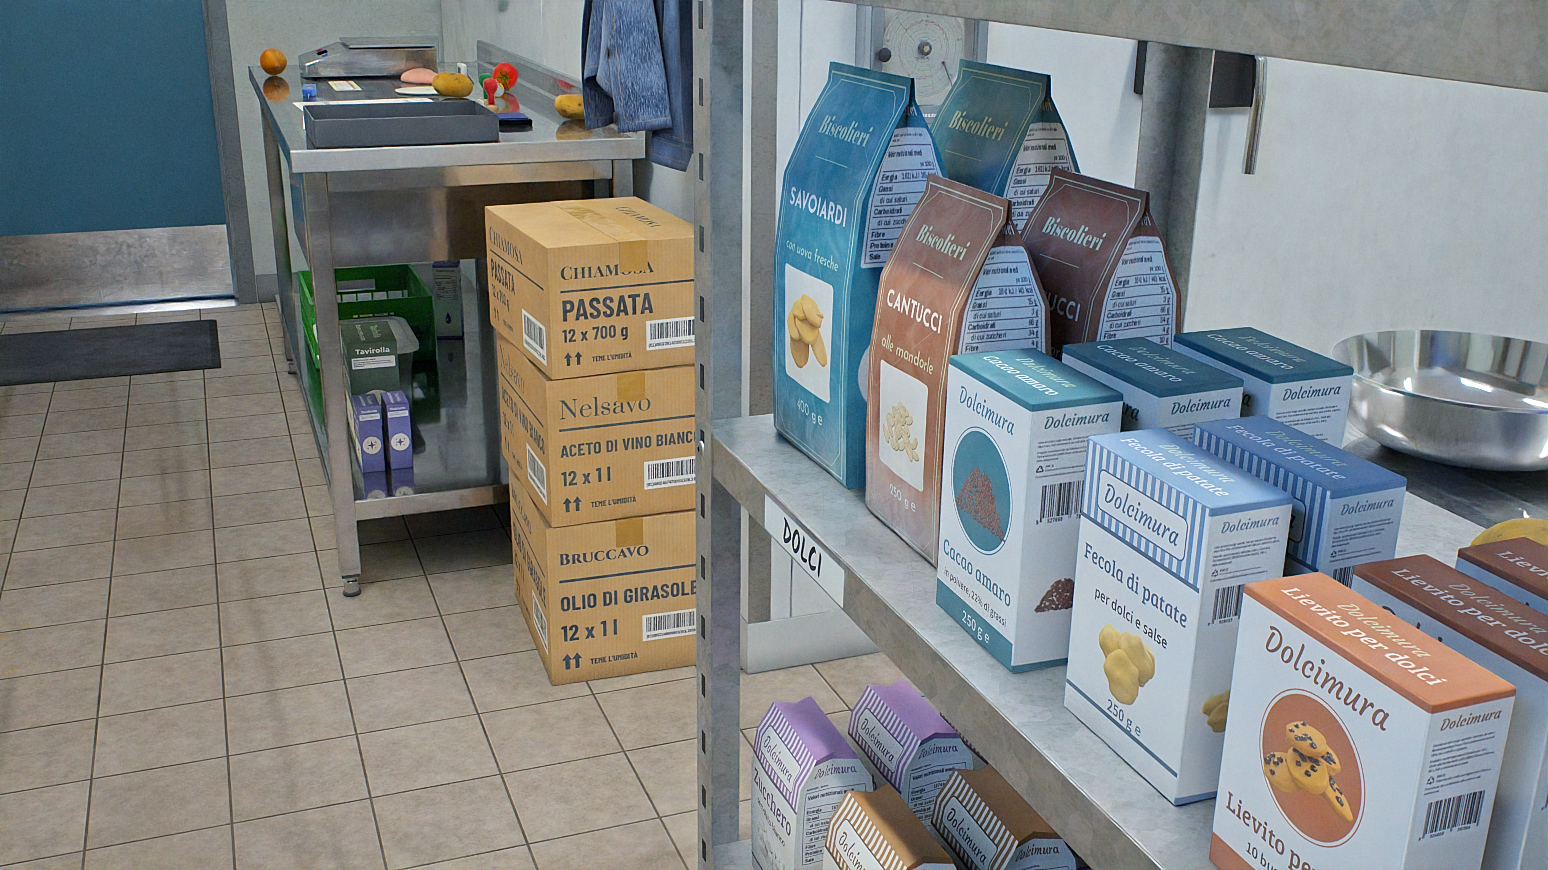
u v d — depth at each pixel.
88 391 4.170
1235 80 2.472
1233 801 0.563
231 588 2.957
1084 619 0.670
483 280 4.462
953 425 0.757
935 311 0.811
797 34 2.306
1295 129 2.588
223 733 2.431
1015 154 0.927
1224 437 0.652
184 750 2.380
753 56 2.287
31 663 2.650
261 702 2.529
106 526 3.249
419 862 2.105
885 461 0.885
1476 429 1.067
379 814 2.217
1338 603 0.527
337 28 4.966
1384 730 0.480
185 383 4.253
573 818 2.213
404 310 3.724
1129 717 0.644
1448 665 0.484
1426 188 2.737
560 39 3.467
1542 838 0.500
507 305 2.611
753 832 1.170
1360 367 1.243
